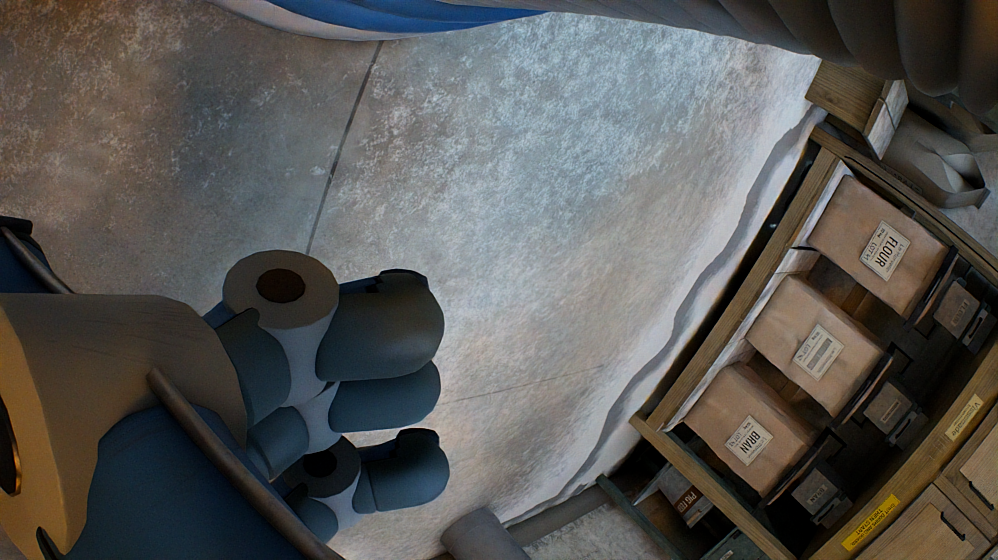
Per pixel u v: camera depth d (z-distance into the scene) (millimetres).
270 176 604
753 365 2324
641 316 1528
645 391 1971
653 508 2469
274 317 99
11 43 300
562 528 2145
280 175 612
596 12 270
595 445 2029
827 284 2087
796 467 1720
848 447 1980
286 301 103
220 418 52
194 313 59
